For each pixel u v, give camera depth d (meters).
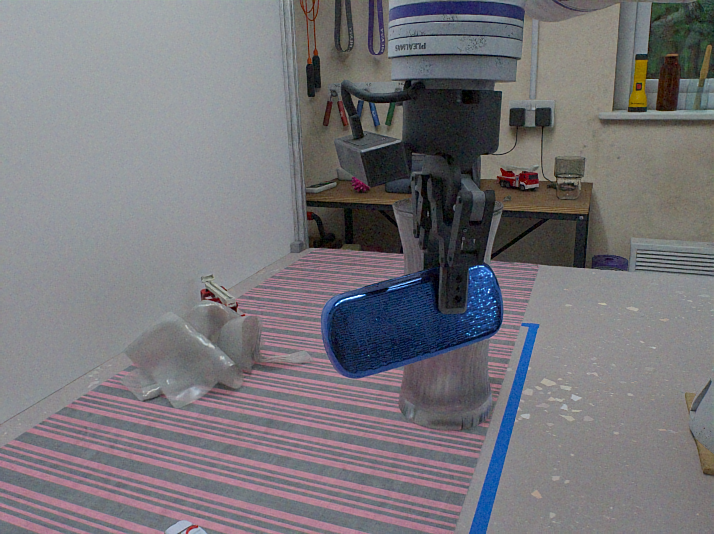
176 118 1.175
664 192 1.899
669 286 1.309
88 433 0.828
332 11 2.139
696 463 0.717
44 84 0.884
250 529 0.640
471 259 0.437
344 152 0.465
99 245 1.014
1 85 0.818
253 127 1.443
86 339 1.002
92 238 0.998
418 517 0.649
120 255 1.062
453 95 0.421
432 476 0.715
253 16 1.403
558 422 0.817
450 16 0.396
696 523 0.621
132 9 1.039
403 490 0.693
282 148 1.586
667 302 1.220
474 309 0.488
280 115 1.561
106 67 0.995
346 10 2.041
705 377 0.918
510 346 1.049
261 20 1.437
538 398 0.880
